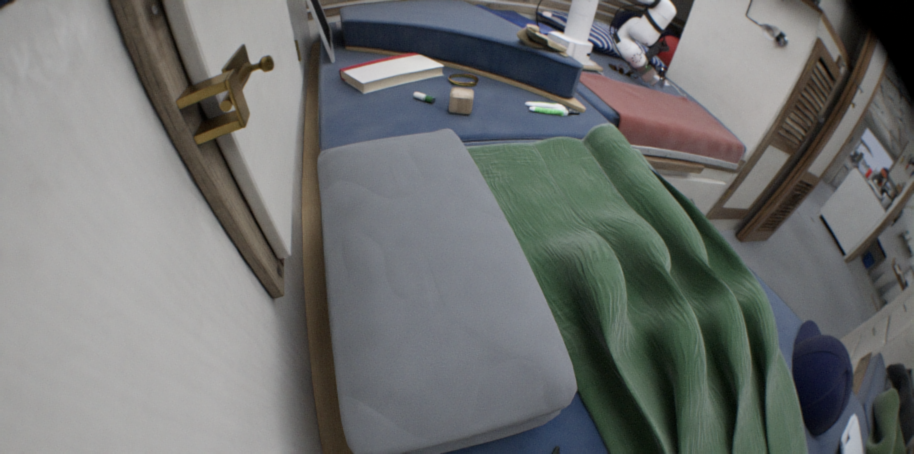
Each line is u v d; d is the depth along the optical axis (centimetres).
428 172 32.5
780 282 111.0
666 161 72.1
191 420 14.3
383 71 59.9
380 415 22.3
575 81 54.6
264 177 24.7
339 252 29.1
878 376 28.9
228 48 15.4
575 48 68.9
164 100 11.7
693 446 26.7
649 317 32.9
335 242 29.9
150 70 9.6
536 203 42.4
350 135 51.1
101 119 7.8
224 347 20.2
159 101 11.5
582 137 54.2
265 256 28.1
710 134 65.8
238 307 23.7
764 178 82.6
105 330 9.1
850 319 103.7
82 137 6.9
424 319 24.4
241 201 23.2
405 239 27.9
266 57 16.8
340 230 30.2
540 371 23.4
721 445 27.6
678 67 83.6
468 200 30.8
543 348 24.1
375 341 24.3
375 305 25.5
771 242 125.3
